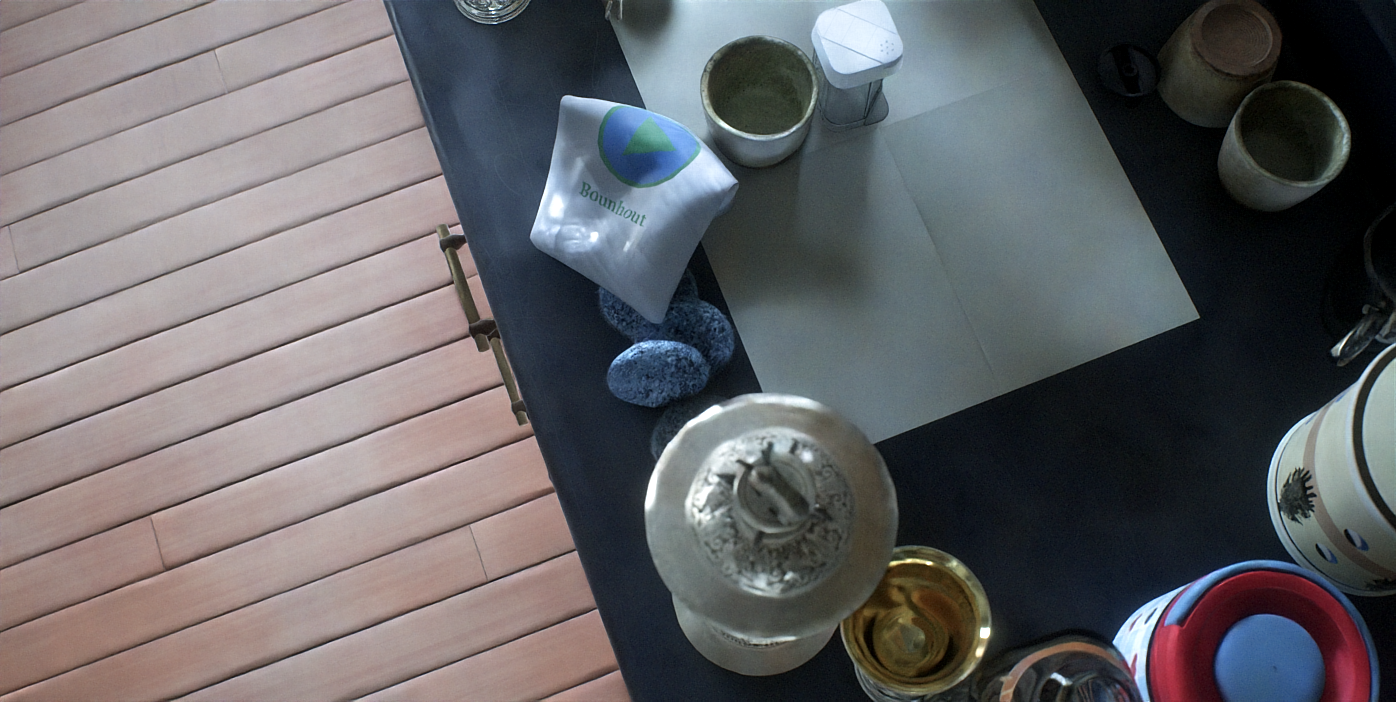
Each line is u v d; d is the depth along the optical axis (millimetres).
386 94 2022
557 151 907
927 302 931
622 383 875
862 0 909
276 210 1965
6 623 1781
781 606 622
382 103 2017
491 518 1815
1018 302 930
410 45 1003
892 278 937
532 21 1008
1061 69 986
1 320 1920
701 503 627
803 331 926
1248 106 914
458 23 1009
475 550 1802
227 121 2014
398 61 2039
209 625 1776
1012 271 937
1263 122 947
